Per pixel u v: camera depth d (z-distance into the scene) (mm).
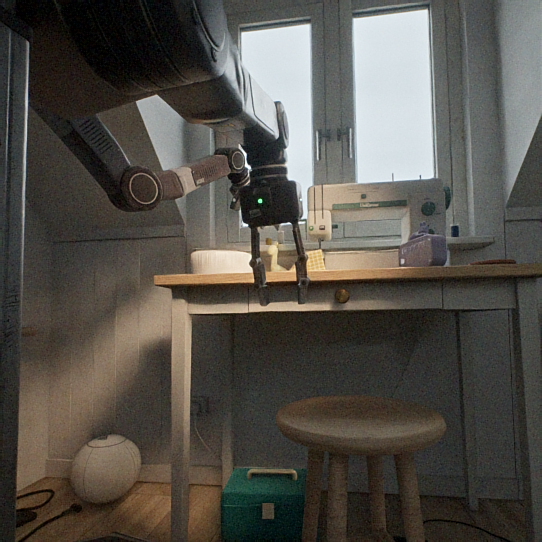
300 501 971
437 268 774
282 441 1315
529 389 765
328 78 1426
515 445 1209
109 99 513
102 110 542
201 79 262
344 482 562
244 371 1348
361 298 830
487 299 795
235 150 971
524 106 1101
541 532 747
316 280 808
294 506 970
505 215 1244
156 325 1405
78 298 1456
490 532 1010
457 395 1242
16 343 327
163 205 1339
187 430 883
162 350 1396
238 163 987
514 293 788
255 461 1324
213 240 1433
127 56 233
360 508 1150
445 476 1222
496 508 1138
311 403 725
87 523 1085
